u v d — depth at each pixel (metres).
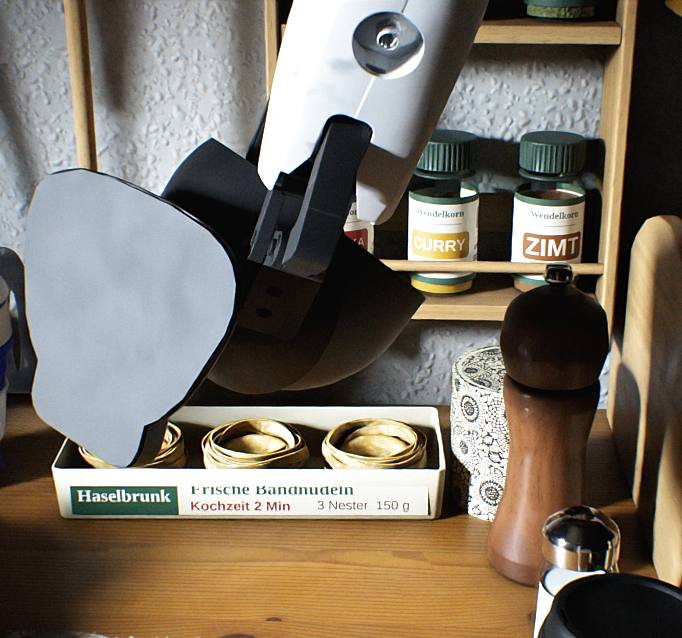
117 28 0.760
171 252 0.420
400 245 0.800
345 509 0.680
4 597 0.613
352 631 0.587
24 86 0.776
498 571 0.631
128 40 0.762
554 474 0.605
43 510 0.696
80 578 0.630
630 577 0.439
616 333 0.778
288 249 0.377
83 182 0.446
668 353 0.613
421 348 0.826
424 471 0.671
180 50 0.763
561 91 0.759
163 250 0.423
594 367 0.583
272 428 0.729
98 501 0.679
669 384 0.609
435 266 0.737
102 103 0.777
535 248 0.741
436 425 0.737
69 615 0.599
